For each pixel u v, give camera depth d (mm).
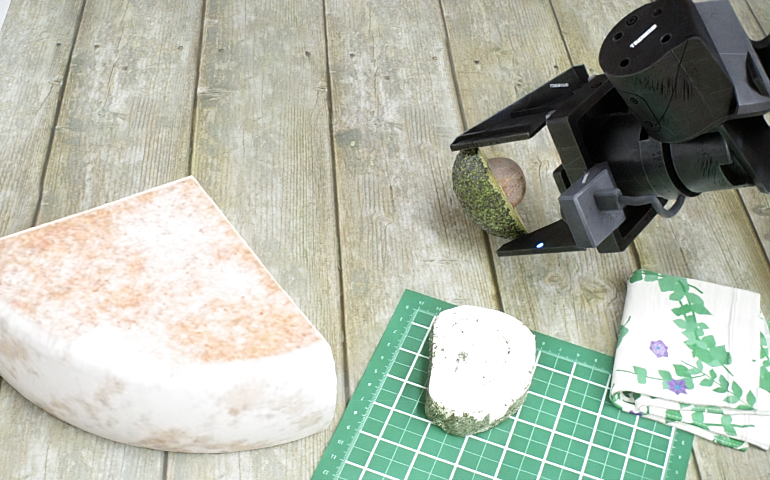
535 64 1047
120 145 920
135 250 729
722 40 658
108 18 1055
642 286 815
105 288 702
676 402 741
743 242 885
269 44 1039
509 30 1087
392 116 972
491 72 1032
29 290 695
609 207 691
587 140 752
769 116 1018
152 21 1055
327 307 805
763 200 926
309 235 857
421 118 973
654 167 710
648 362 759
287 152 927
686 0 656
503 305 817
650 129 677
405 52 1045
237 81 994
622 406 746
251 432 684
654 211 781
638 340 773
